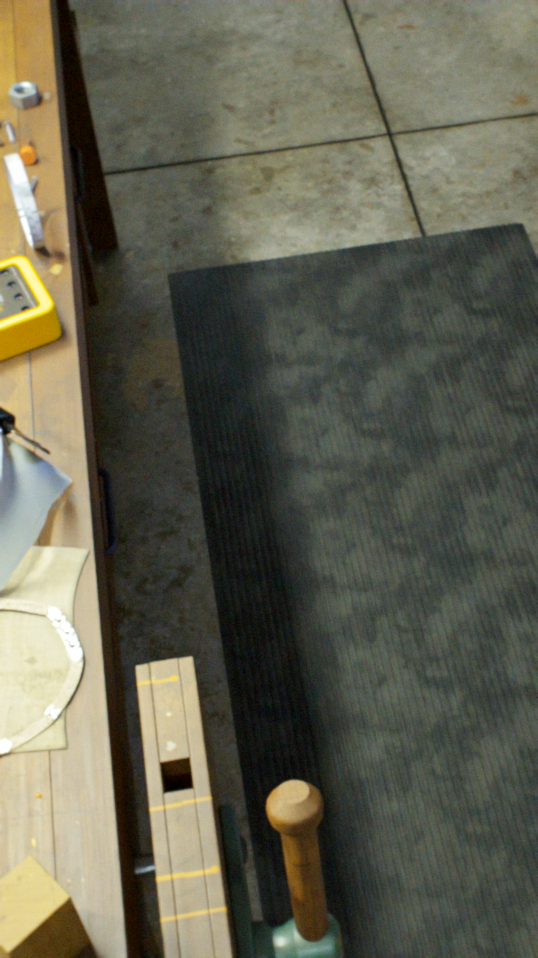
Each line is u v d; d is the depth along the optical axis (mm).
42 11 1622
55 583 1084
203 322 2548
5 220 1377
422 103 2960
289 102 2983
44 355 1251
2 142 1452
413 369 2448
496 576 2151
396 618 2111
